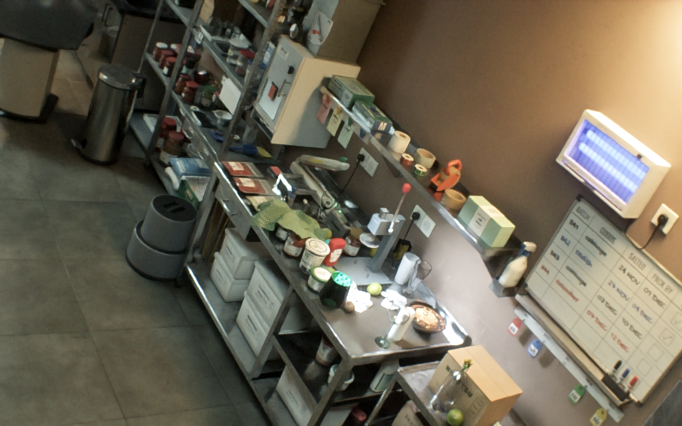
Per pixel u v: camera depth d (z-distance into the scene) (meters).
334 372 3.373
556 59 3.159
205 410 3.657
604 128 2.837
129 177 5.208
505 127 3.377
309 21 4.096
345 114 3.888
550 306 3.130
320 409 3.239
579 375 3.006
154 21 5.386
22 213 4.358
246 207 3.754
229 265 4.107
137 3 6.027
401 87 3.934
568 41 3.110
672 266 2.709
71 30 5.080
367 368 3.621
